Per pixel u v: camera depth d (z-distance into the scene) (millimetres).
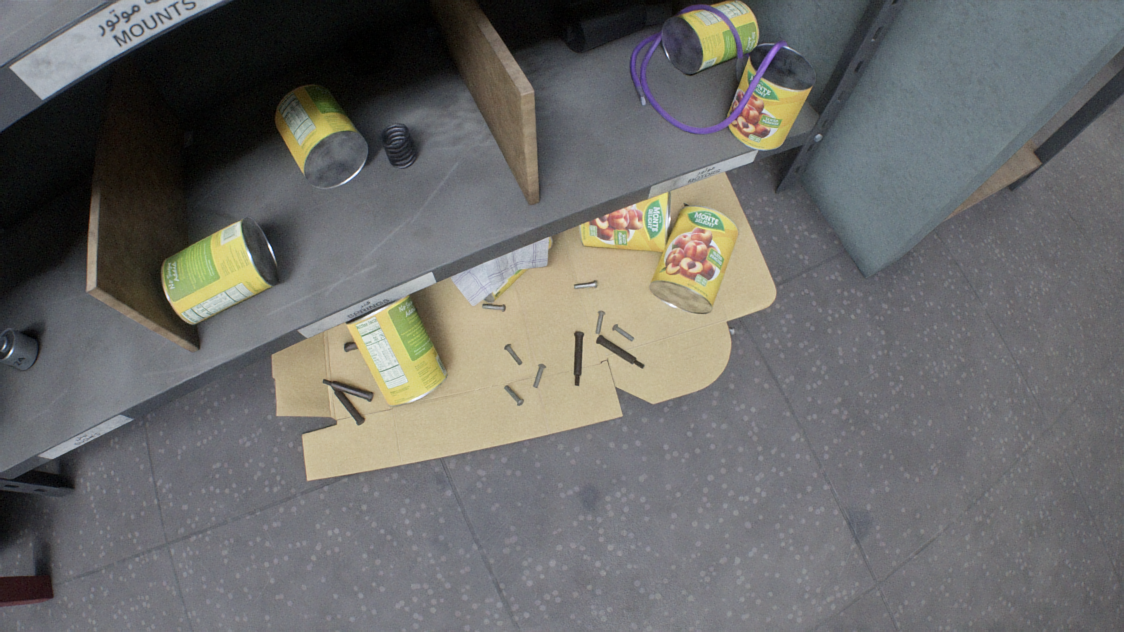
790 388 605
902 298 651
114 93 417
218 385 602
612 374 607
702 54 557
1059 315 643
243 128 587
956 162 443
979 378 605
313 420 588
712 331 600
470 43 479
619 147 564
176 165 541
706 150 565
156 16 178
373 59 594
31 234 535
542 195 539
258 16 537
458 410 592
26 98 168
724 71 617
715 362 586
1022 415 583
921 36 414
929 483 554
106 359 468
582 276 655
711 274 555
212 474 558
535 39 635
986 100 378
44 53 158
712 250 558
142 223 427
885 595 505
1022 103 343
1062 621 468
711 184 658
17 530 507
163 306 426
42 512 521
